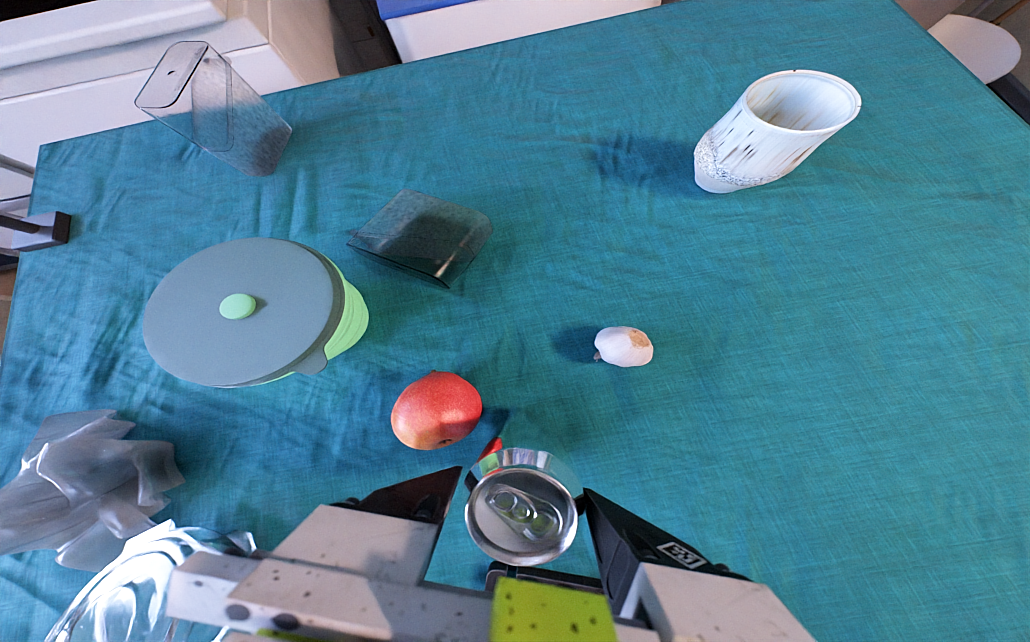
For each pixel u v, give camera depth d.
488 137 0.337
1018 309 0.244
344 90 0.377
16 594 0.251
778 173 0.242
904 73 0.313
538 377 0.262
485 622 0.066
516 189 0.315
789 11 0.349
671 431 0.241
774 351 0.251
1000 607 0.197
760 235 0.279
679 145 0.313
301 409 0.272
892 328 0.248
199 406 0.281
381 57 0.848
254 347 0.200
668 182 0.302
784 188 0.290
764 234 0.279
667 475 0.233
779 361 0.248
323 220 0.326
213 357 0.201
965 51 0.746
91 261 0.338
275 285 0.212
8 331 0.323
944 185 0.277
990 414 0.226
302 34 0.487
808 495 0.222
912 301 0.252
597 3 0.444
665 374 0.253
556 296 0.280
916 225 0.269
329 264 0.218
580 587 0.211
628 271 0.281
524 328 0.275
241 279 0.216
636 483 0.234
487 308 0.283
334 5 0.717
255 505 0.254
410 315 0.288
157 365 0.297
